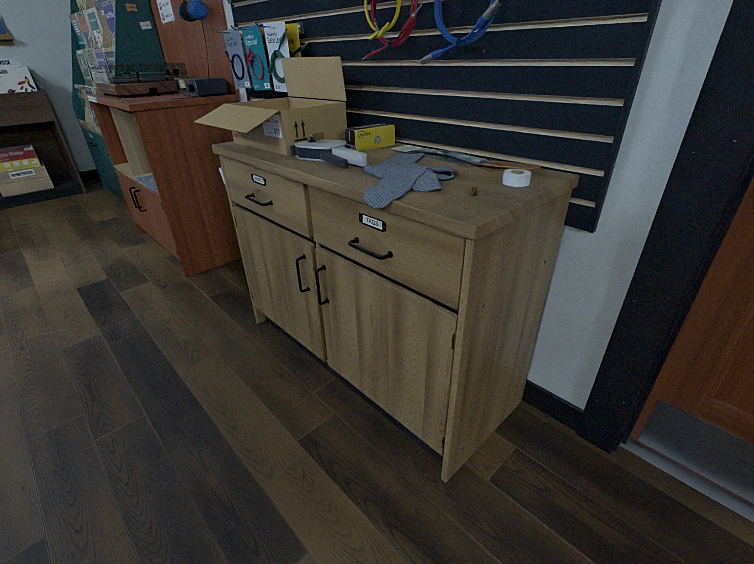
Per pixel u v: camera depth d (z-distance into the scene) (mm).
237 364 1573
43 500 1107
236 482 1138
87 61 2905
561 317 1154
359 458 1194
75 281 2201
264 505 1078
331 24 1363
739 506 1037
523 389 1331
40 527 1043
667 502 1054
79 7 3087
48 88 3614
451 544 980
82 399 1433
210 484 1135
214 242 2244
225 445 1247
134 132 2193
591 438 1207
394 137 1297
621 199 924
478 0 975
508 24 958
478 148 1127
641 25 768
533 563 939
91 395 1449
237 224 1540
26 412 1388
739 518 1014
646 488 1089
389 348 1073
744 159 734
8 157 3351
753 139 714
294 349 1643
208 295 2033
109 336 1755
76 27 3061
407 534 1003
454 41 1005
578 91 889
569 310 1127
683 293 886
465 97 1097
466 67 1062
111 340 1730
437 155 1147
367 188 903
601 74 846
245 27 1607
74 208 3290
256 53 1623
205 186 2095
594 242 1006
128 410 1382
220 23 1881
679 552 950
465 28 1039
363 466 1171
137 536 1017
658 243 881
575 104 904
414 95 1220
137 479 1155
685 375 1033
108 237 2733
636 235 929
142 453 1230
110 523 1047
